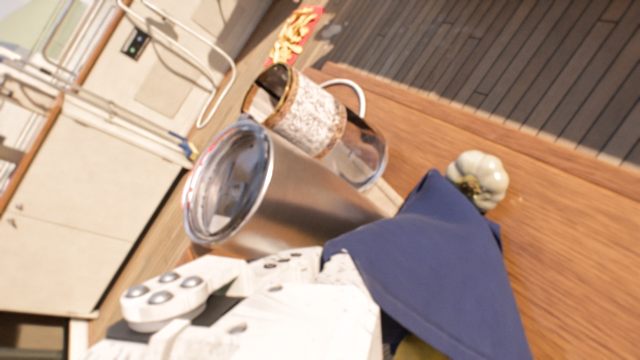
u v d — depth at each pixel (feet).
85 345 7.937
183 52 7.933
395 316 0.507
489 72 3.737
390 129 1.233
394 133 1.213
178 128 8.658
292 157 0.692
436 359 0.667
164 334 0.249
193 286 0.299
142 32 7.311
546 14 3.547
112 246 7.617
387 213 1.053
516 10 3.806
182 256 1.869
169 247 7.109
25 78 6.795
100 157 6.676
